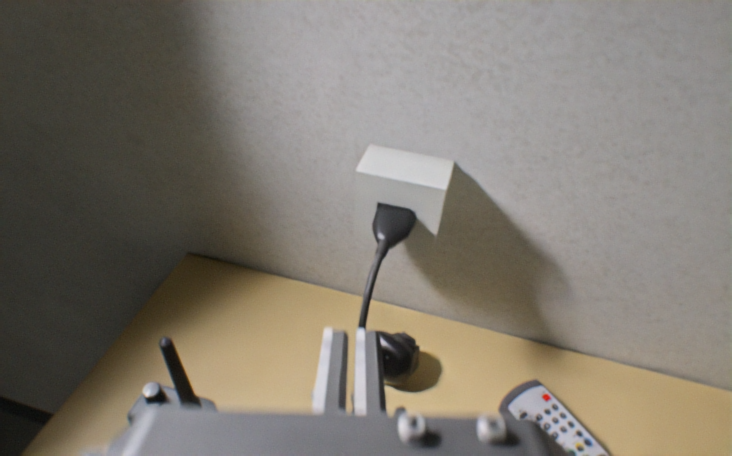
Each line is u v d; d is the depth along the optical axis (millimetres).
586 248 466
